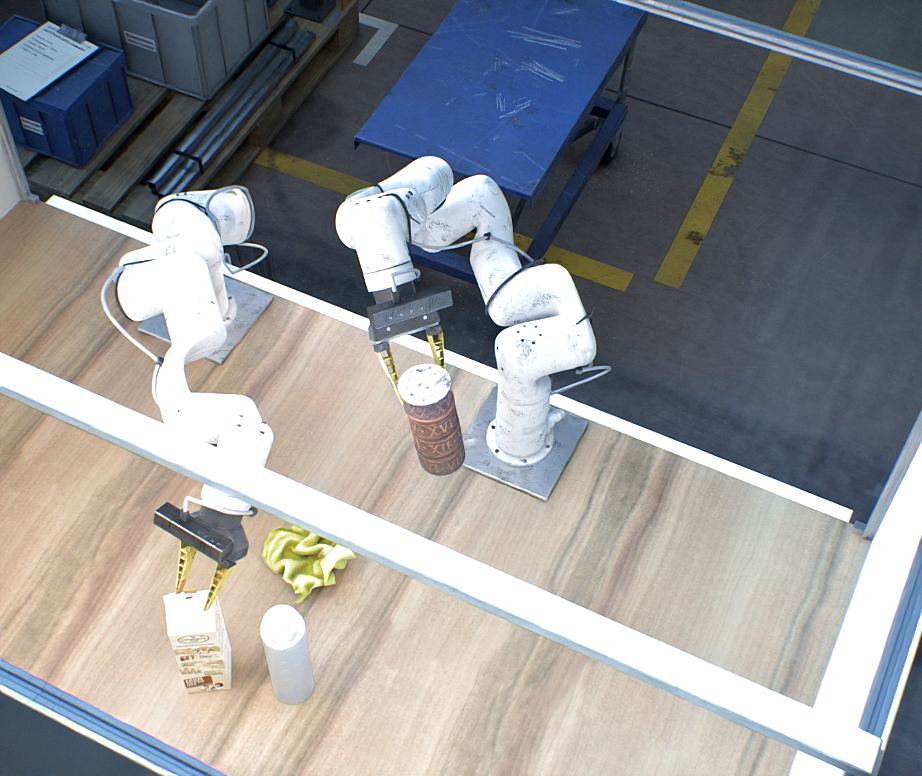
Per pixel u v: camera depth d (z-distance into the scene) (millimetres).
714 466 2536
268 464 2523
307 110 4431
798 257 4055
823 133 4394
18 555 2397
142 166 4053
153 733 2197
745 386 3752
